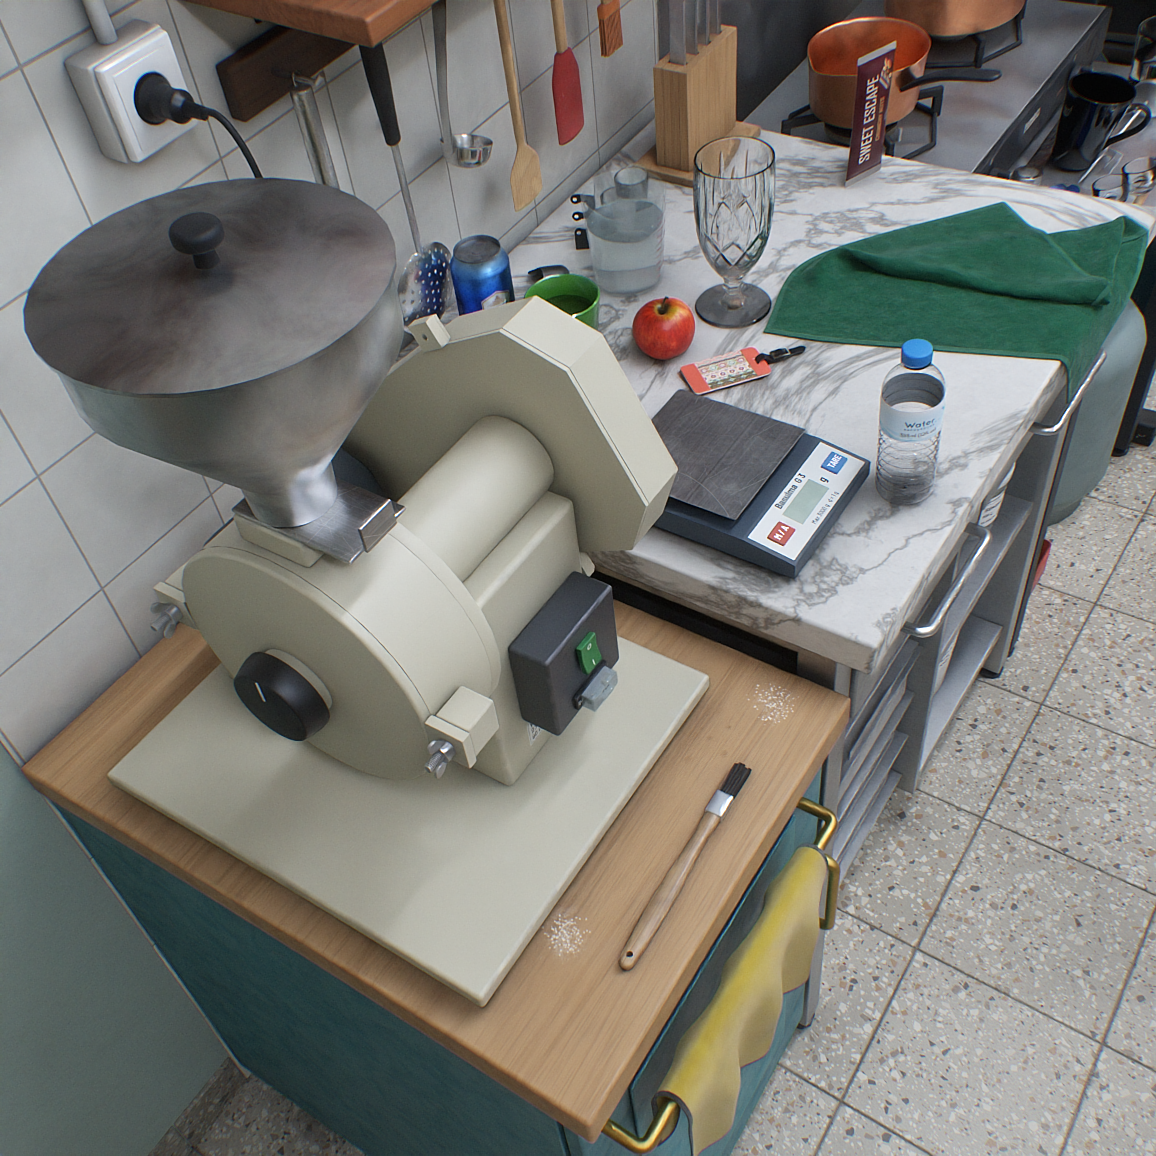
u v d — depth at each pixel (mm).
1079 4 2024
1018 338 1396
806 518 1210
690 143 1649
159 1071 1663
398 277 1463
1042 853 1954
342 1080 1433
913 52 1804
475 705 855
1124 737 2076
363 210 735
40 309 697
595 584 1061
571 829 1102
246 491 795
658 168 1689
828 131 1838
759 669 1234
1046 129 1962
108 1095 1592
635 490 989
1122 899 1895
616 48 1573
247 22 1164
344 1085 1447
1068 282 1426
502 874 1079
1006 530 1833
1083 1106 1713
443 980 1029
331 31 1010
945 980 1838
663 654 1259
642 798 1150
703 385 1394
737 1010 1097
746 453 1251
